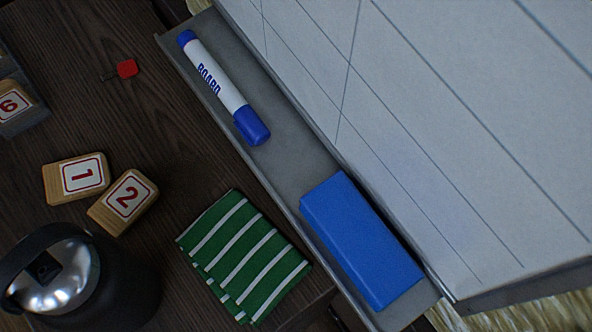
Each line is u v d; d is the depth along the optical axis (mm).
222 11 532
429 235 411
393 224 465
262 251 689
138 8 812
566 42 183
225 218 702
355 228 448
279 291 673
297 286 685
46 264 465
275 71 509
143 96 767
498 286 355
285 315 674
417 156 343
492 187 284
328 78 397
